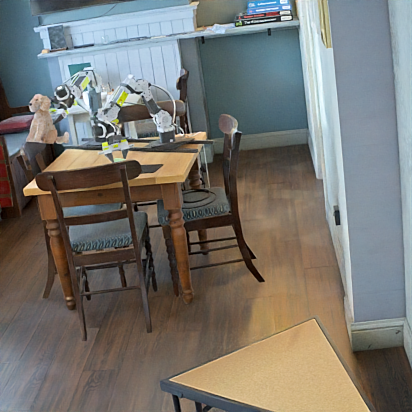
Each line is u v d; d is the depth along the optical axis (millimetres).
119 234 3910
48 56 6396
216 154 7028
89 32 6461
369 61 3033
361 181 3203
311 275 4295
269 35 6661
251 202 5623
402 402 3016
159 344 3765
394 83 3053
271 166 6433
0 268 5016
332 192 4534
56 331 4037
